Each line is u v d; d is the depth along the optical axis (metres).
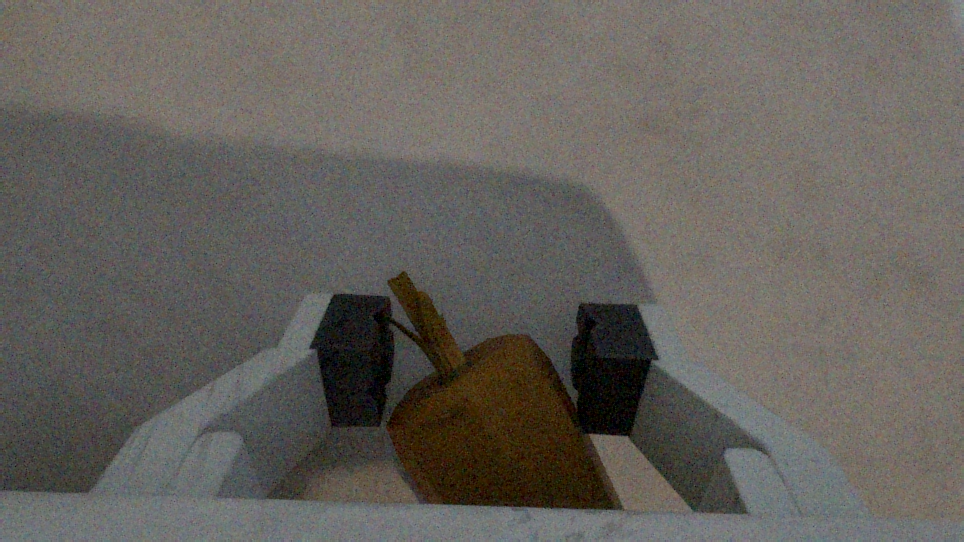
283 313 0.105
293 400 0.076
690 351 0.114
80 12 0.106
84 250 0.101
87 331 0.100
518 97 0.115
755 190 0.120
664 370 0.075
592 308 0.088
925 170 0.126
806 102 0.124
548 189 0.114
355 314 0.085
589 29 0.119
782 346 0.117
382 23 0.113
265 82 0.109
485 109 0.114
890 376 0.119
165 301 0.102
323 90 0.110
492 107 0.114
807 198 0.121
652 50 0.120
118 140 0.104
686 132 0.119
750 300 0.117
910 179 0.125
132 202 0.103
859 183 0.123
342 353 0.078
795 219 0.120
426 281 0.109
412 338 0.089
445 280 0.109
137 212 0.103
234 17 0.110
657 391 0.078
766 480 0.058
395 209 0.110
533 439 0.077
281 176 0.107
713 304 0.116
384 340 0.094
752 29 0.124
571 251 0.113
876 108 0.126
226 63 0.108
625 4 0.121
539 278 0.112
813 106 0.124
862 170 0.124
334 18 0.112
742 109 0.122
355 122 0.110
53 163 0.102
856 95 0.126
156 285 0.102
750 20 0.124
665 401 0.076
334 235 0.108
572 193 0.115
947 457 0.119
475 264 0.110
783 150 0.122
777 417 0.067
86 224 0.102
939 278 0.123
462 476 0.076
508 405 0.077
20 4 0.105
